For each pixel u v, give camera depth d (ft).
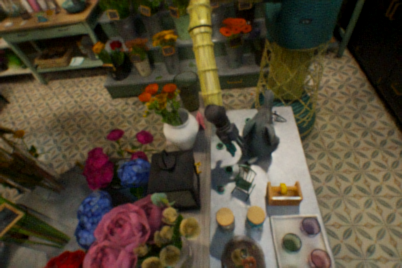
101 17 8.414
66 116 8.666
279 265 2.623
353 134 6.327
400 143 5.954
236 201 3.234
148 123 7.783
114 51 7.659
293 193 3.121
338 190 5.458
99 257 1.291
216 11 7.068
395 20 5.971
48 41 10.148
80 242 3.098
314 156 6.097
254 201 3.196
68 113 8.757
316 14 3.703
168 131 2.872
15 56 10.081
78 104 9.005
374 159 5.795
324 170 5.816
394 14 5.988
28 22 8.154
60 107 9.061
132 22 7.727
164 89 2.541
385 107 6.717
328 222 5.066
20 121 8.901
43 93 9.841
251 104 6.927
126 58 8.441
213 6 6.855
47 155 7.582
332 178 5.659
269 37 4.677
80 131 8.047
